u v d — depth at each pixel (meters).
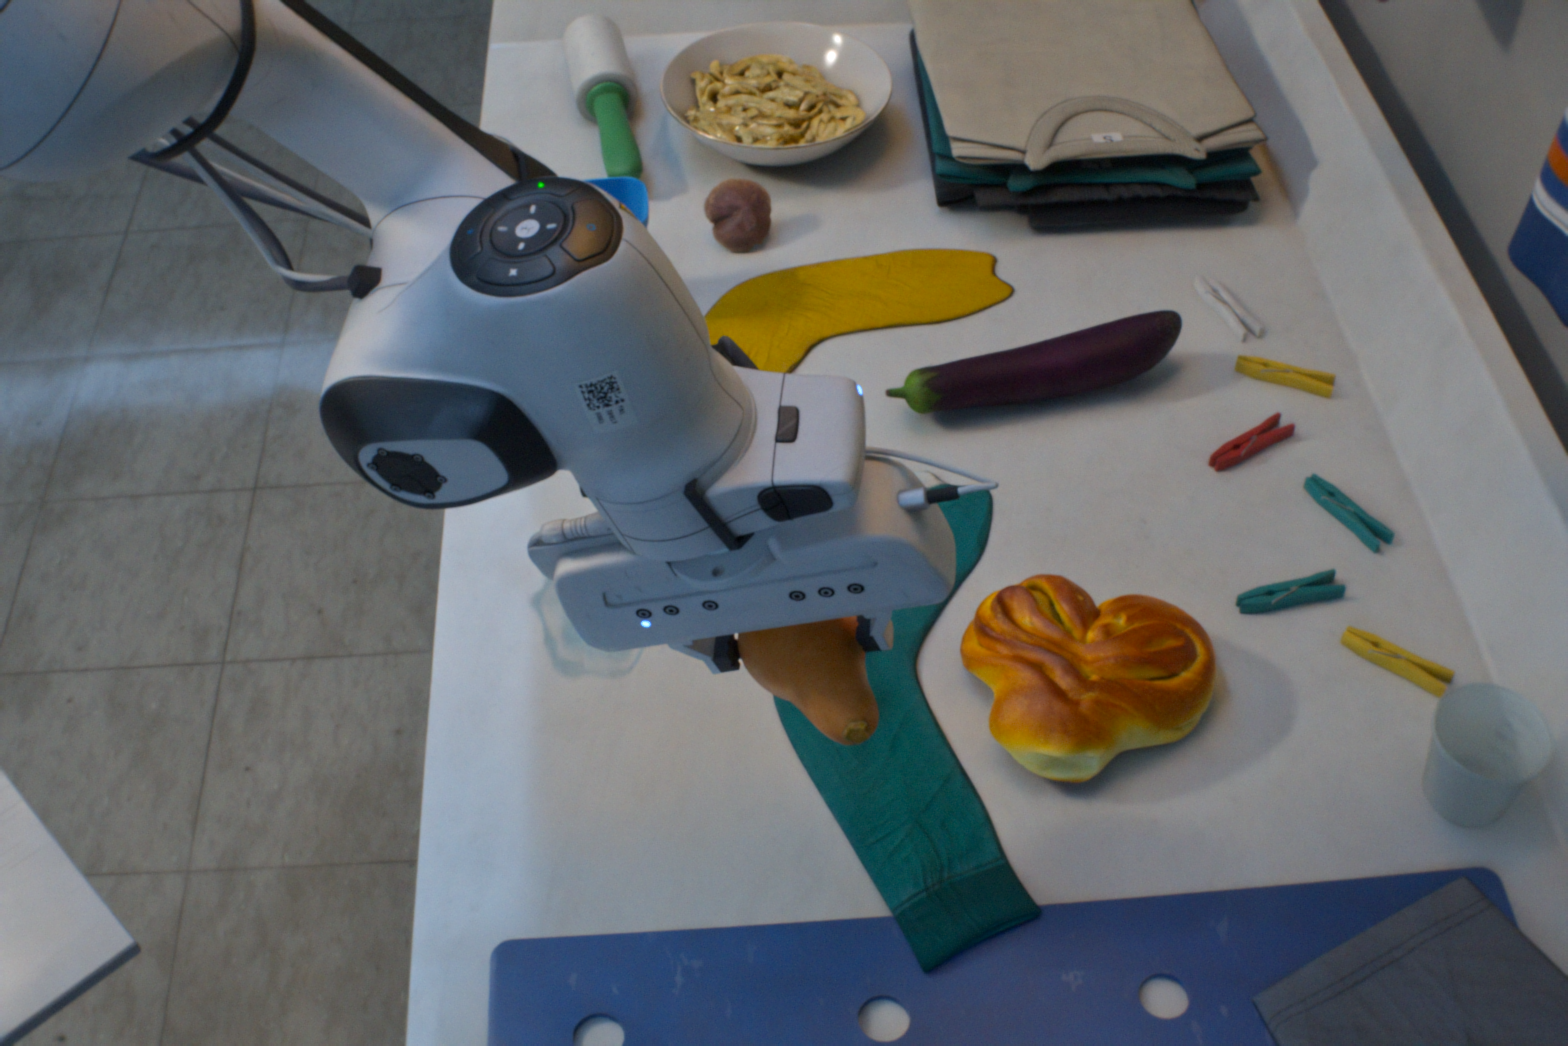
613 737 1.077
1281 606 1.140
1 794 1.047
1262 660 1.113
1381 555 1.174
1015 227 1.423
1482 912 0.972
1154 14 1.516
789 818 1.035
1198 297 1.361
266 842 1.989
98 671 2.163
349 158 0.793
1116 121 1.415
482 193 0.803
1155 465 1.234
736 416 0.783
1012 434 1.257
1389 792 1.041
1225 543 1.183
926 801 1.037
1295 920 0.977
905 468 0.849
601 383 0.723
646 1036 0.933
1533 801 1.034
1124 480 1.224
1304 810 1.034
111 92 0.633
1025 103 1.429
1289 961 0.959
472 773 1.059
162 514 2.351
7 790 1.049
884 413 1.273
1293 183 1.445
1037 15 1.524
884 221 1.430
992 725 1.046
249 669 2.165
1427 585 1.155
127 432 2.464
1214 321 1.341
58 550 2.307
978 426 1.263
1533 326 1.247
